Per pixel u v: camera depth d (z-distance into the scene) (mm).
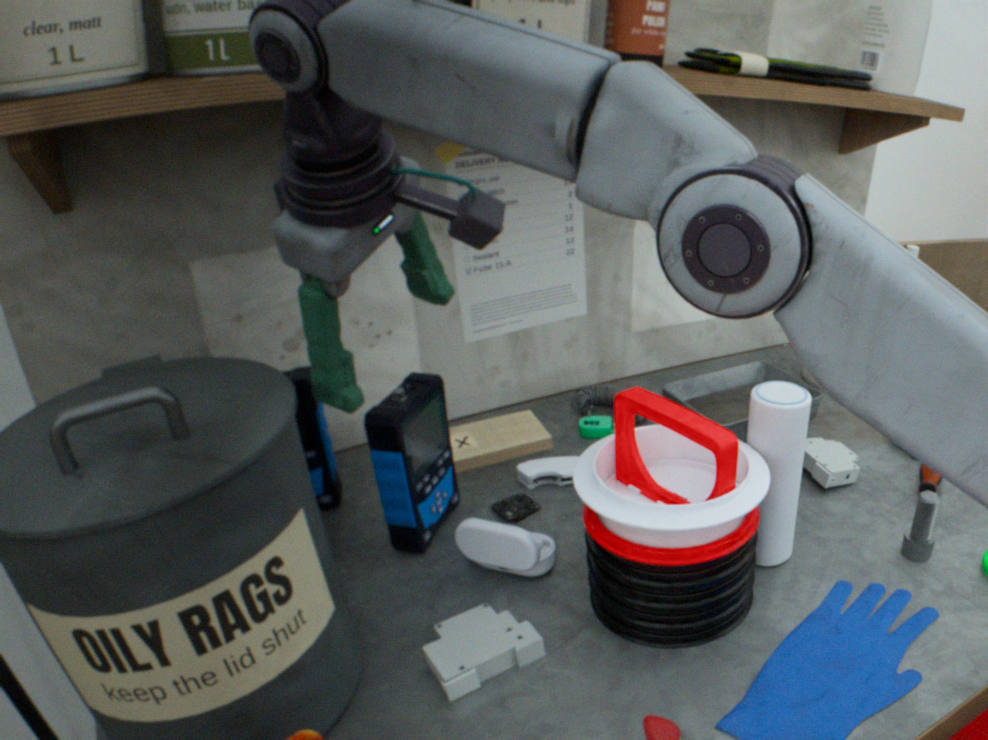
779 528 633
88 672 272
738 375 907
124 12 277
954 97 1568
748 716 511
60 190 326
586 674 508
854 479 794
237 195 461
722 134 287
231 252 478
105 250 393
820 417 908
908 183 1616
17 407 560
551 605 554
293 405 348
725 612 563
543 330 771
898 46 801
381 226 348
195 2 306
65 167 342
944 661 605
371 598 508
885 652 596
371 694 440
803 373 987
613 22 567
